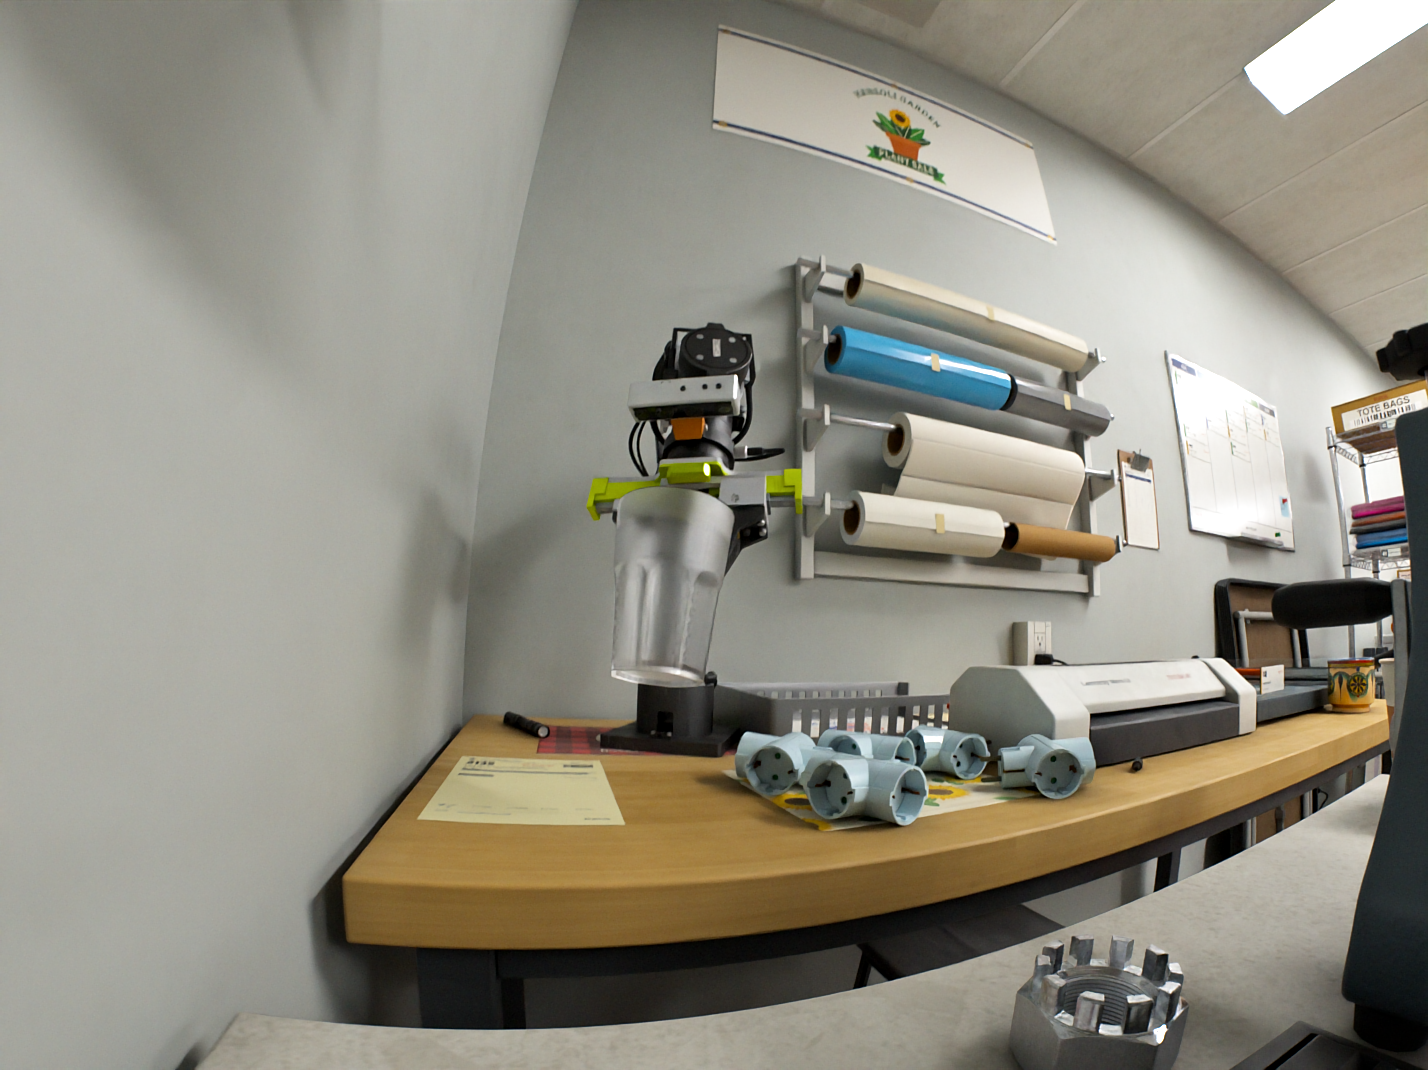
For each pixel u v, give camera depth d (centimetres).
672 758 62.6
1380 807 28.0
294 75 15.1
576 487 95.6
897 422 104.8
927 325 112.7
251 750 19.4
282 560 22.5
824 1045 15.2
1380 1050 9.0
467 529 82.9
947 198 130.3
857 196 121.6
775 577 103.9
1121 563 132.4
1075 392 131.3
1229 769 46.5
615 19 109.9
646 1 113.2
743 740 52.3
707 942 32.6
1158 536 138.1
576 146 102.9
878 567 108.5
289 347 20.7
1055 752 45.6
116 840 10.7
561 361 97.2
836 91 125.2
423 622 55.1
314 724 26.5
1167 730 57.5
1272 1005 12.9
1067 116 150.2
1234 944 17.3
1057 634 122.6
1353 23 79.9
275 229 17.3
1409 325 200.3
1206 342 162.7
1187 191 168.7
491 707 87.4
